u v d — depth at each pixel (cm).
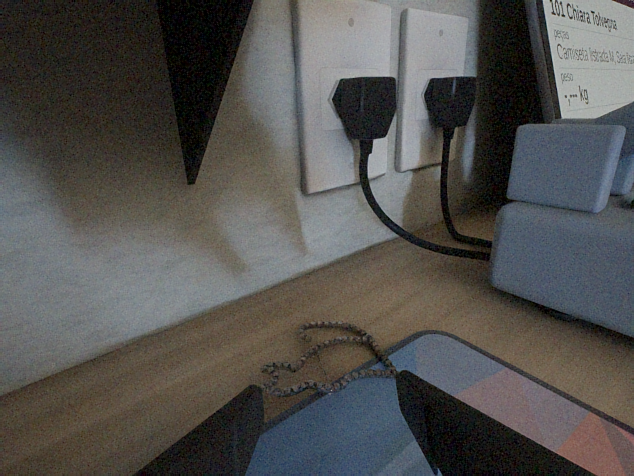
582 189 17.6
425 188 33.8
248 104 20.7
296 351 18.1
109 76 16.2
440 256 27.9
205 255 21.5
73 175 16.4
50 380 17.0
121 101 16.8
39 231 16.1
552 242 18.1
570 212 18.1
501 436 5.3
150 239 19.2
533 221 18.7
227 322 20.9
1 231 15.3
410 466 12.0
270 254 24.5
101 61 15.9
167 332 20.2
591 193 17.4
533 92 42.6
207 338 19.5
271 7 20.1
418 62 27.5
